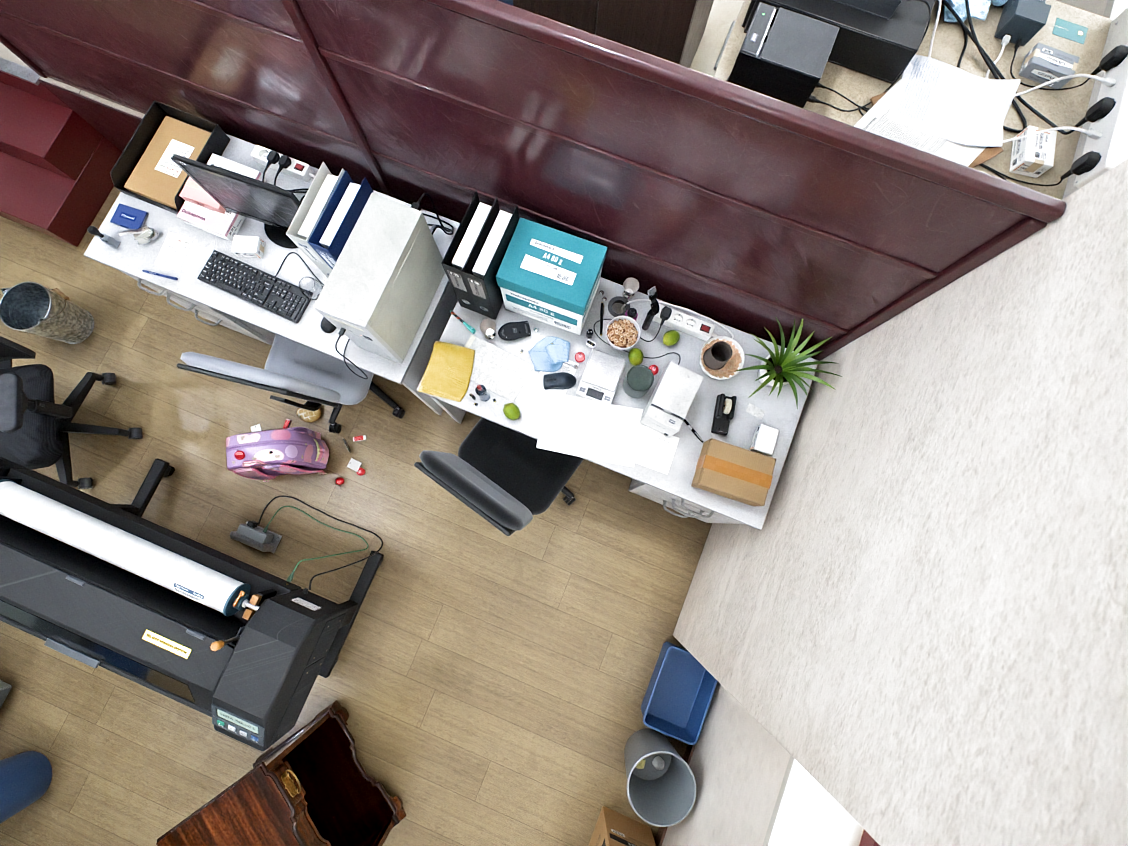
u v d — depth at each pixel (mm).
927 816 849
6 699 2496
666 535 2629
